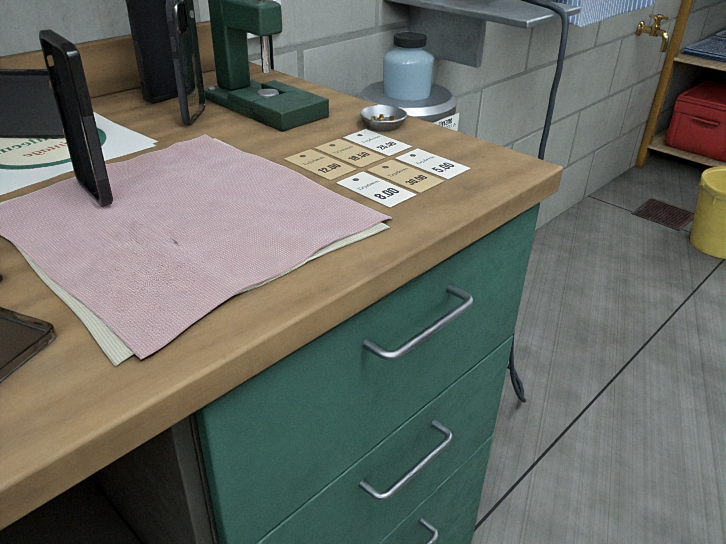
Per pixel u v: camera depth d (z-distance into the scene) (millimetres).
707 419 1641
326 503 719
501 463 1510
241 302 533
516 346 1872
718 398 1706
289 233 622
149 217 645
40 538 796
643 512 1403
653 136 2992
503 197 706
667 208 2625
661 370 1795
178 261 575
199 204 674
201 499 578
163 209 662
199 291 539
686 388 1736
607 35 2205
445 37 1374
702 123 2747
